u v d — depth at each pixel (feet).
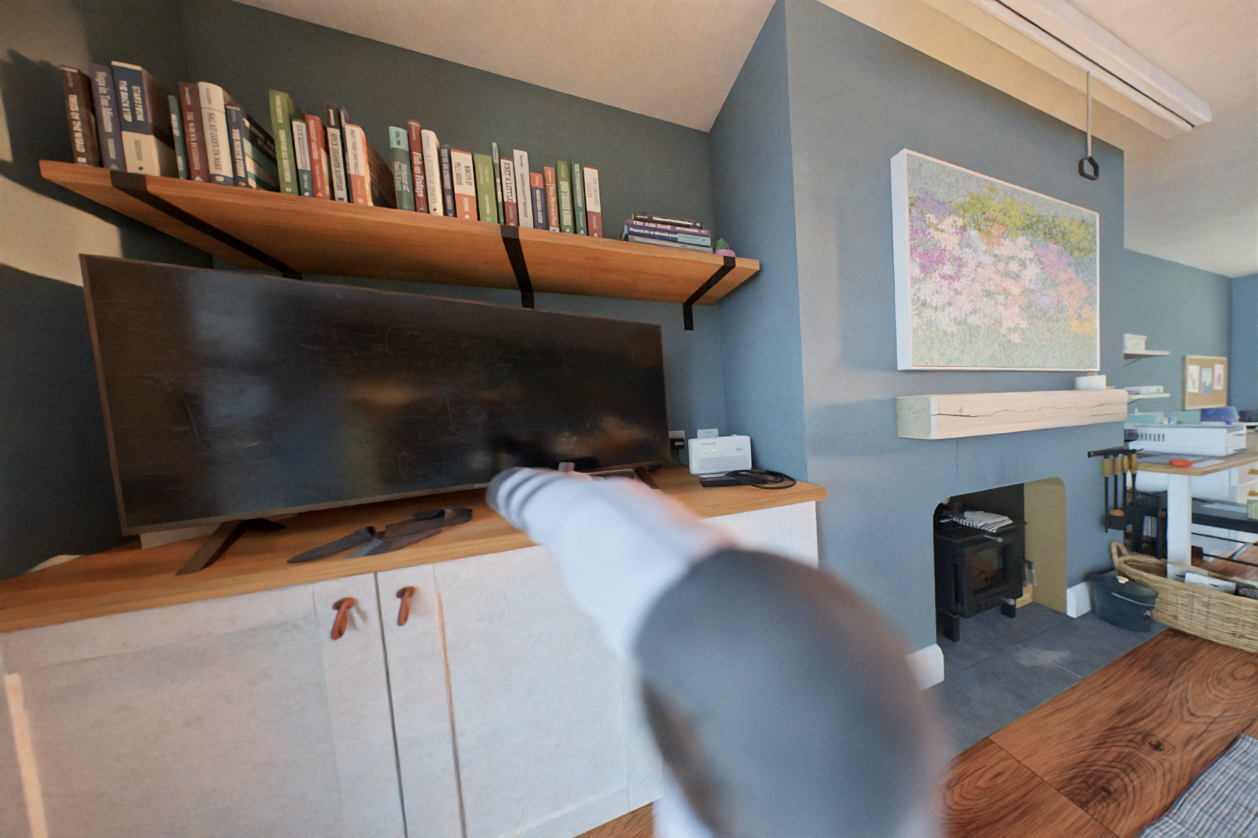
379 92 2.682
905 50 2.849
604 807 1.958
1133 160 4.381
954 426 2.690
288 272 2.499
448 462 2.098
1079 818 2.070
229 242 2.067
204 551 1.470
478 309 2.180
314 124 1.837
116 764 1.310
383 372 1.928
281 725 1.476
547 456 2.417
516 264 2.516
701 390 3.726
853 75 2.659
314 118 1.836
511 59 2.848
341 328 1.833
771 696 0.241
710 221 3.713
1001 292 3.196
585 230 2.359
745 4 2.525
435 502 2.419
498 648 1.769
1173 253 7.374
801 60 2.483
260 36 2.437
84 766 1.281
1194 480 5.200
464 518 1.923
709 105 3.350
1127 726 2.631
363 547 1.571
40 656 1.219
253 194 1.737
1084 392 3.380
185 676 1.369
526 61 2.868
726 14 2.584
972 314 3.054
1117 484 4.078
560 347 2.461
